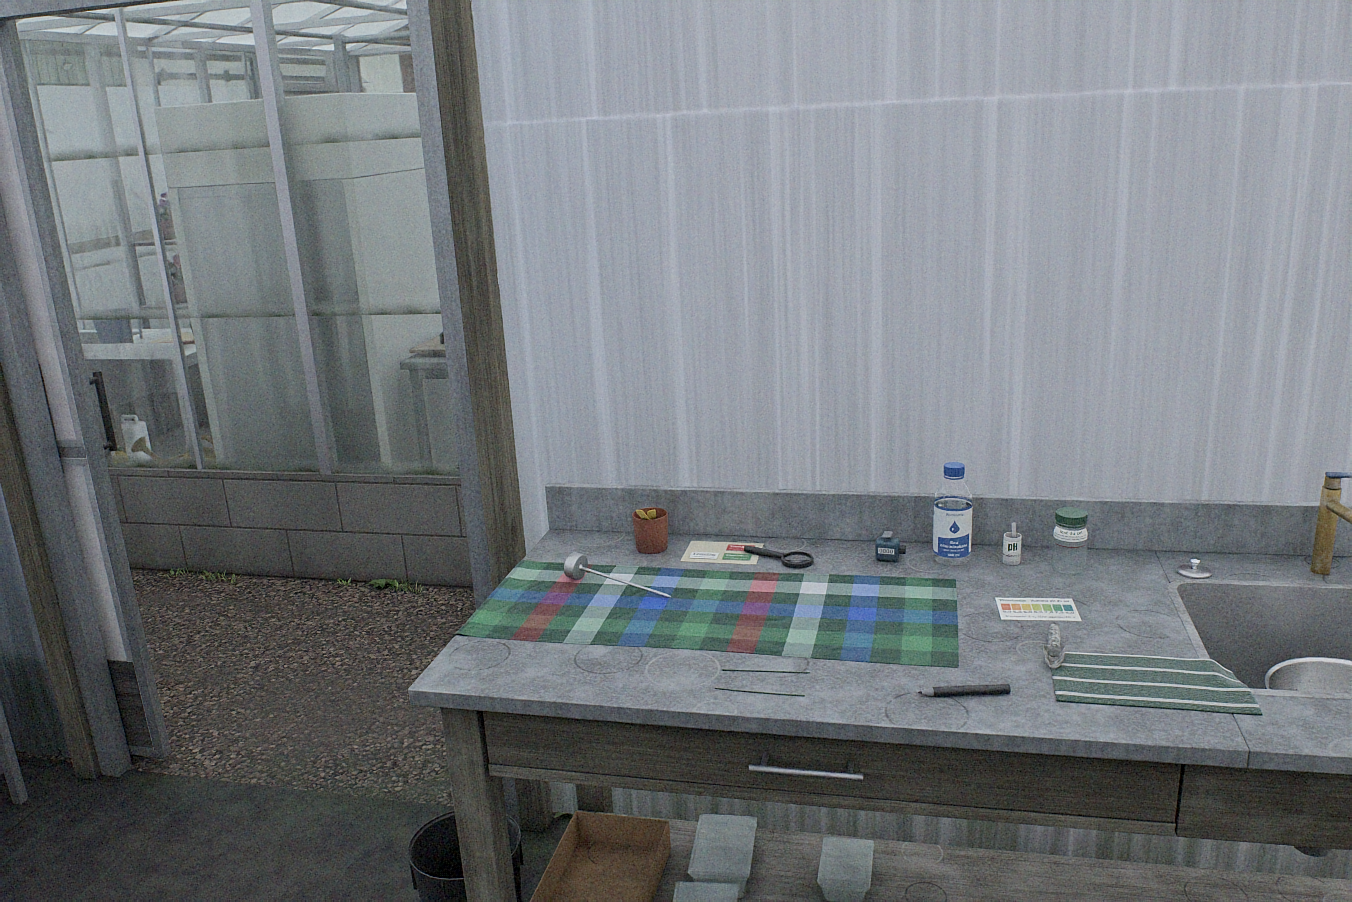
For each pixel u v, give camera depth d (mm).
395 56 19918
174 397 6805
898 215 2133
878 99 2076
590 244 2295
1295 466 2102
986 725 1508
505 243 2338
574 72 2193
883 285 2181
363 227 3984
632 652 1774
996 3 1977
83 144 9495
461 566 4185
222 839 2762
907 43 2033
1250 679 1918
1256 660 1907
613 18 2143
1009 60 2001
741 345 2287
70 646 2945
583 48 2174
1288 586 1862
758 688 1642
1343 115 1901
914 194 2114
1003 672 1645
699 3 2097
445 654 1802
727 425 2348
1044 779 1543
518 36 2196
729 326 2280
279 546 4356
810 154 2136
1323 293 1997
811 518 2181
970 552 2034
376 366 4118
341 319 4091
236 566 4437
